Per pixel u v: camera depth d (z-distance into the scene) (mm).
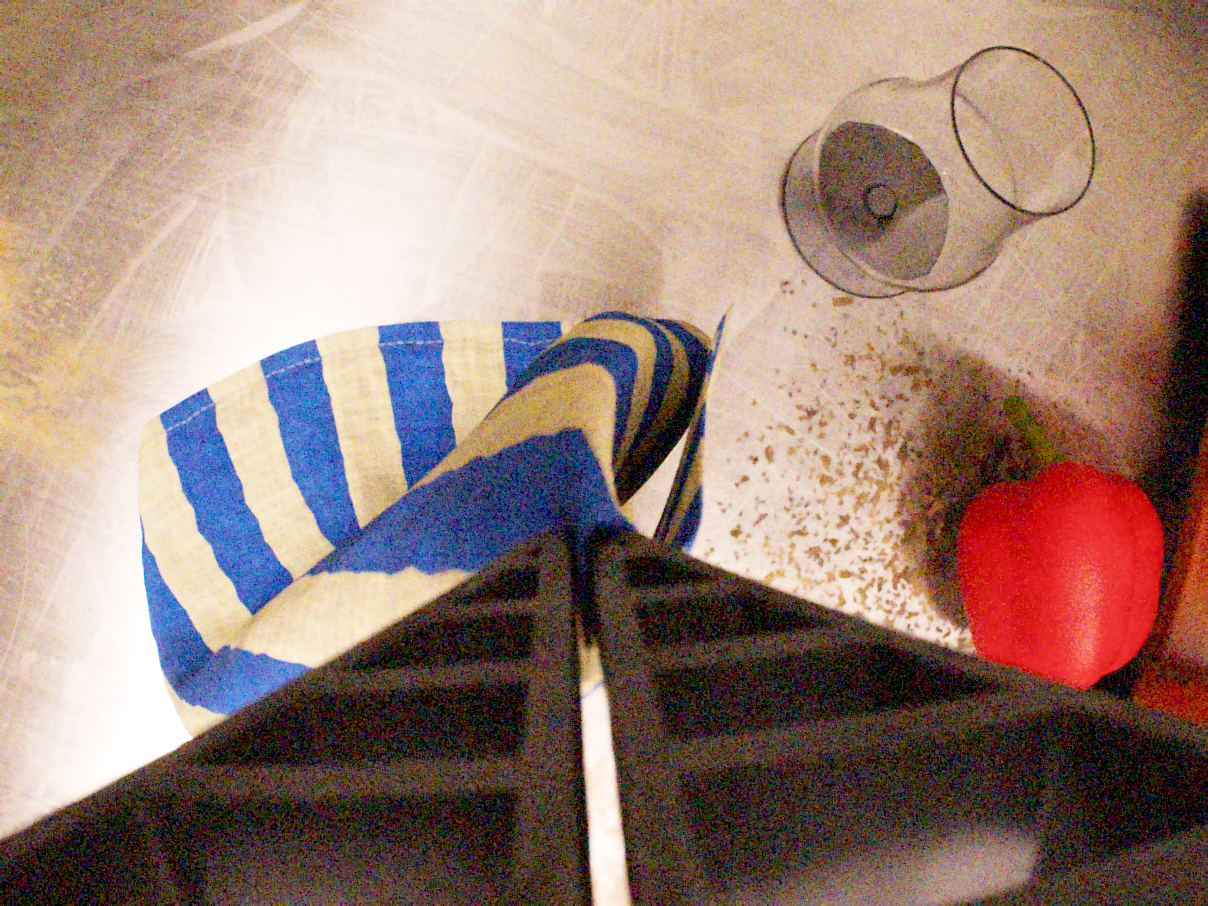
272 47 272
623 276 295
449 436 288
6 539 264
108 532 271
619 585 75
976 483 319
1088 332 326
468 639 70
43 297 263
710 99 297
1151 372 332
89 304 266
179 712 241
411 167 282
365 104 279
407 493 167
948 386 316
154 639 269
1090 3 322
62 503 268
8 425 262
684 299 299
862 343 310
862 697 58
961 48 312
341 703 56
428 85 282
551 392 130
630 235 295
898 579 315
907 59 308
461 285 287
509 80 286
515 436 125
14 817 267
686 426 242
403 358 284
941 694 52
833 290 307
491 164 286
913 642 55
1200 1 333
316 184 278
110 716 273
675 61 294
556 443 107
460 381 287
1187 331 336
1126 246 328
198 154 270
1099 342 327
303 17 273
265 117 273
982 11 313
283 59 273
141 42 263
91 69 260
